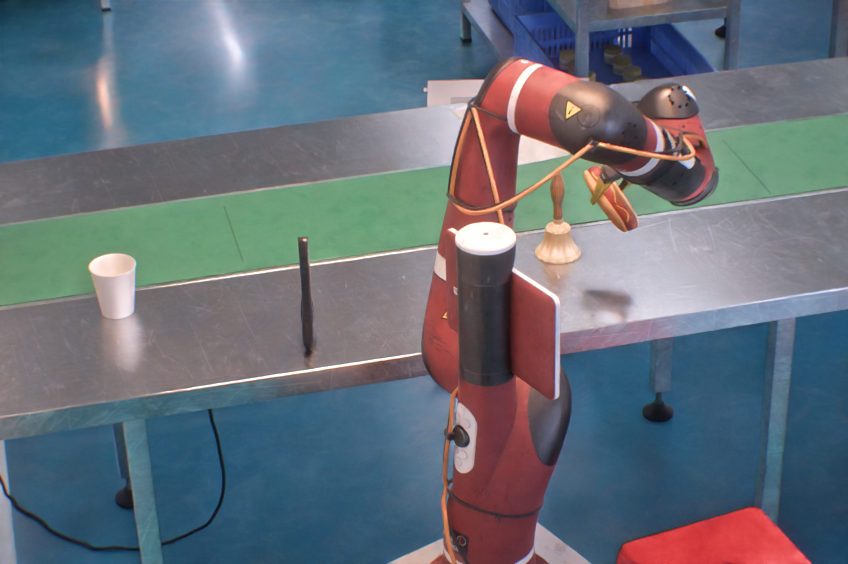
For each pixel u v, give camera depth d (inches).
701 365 176.65
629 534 154.57
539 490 107.12
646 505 157.95
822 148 146.67
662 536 124.65
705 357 177.84
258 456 165.58
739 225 136.12
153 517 131.81
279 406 172.41
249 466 164.29
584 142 103.22
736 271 130.32
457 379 109.54
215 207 140.36
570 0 201.99
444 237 110.26
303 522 157.12
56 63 243.55
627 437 166.73
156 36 250.44
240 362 121.65
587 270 130.94
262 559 152.89
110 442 167.92
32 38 251.39
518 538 108.20
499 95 105.71
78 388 119.37
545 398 106.08
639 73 216.89
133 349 123.33
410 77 236.22
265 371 120.64
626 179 110.37
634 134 104.10
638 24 198.04
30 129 226.04
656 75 220.04
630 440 166.31
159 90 234.89
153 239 136.26
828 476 160.70
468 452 106.09
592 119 102.62
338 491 160.82
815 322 182.82
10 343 124.32
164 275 131.62
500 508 106.89
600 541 153.88
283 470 163.67
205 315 126.90
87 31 252.85
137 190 143.32
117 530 156.60
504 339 102.77
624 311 126.02
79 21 256.14
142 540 132.53
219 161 147.28
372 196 141.25
